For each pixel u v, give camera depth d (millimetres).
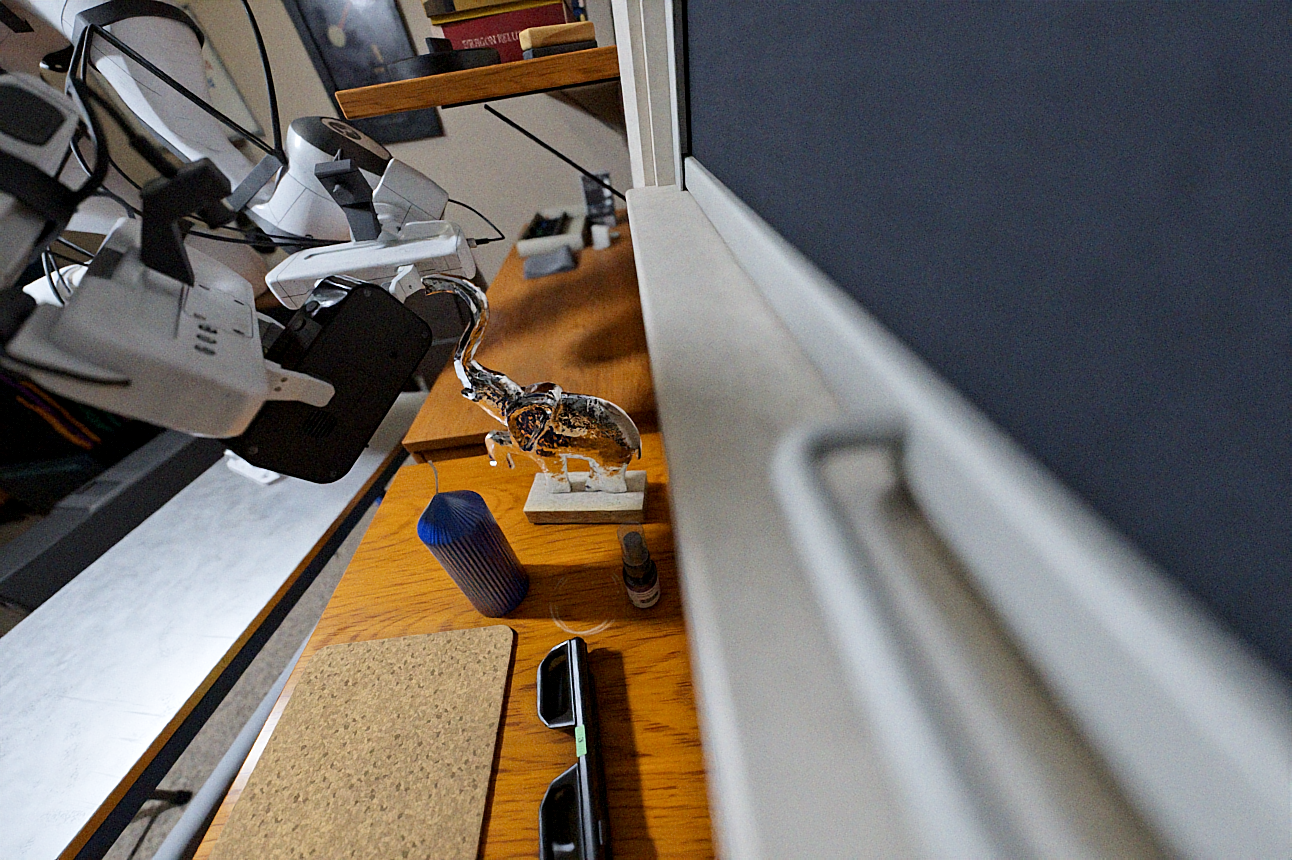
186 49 466
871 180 99
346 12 1257
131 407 195
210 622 555
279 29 1279
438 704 360
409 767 328
